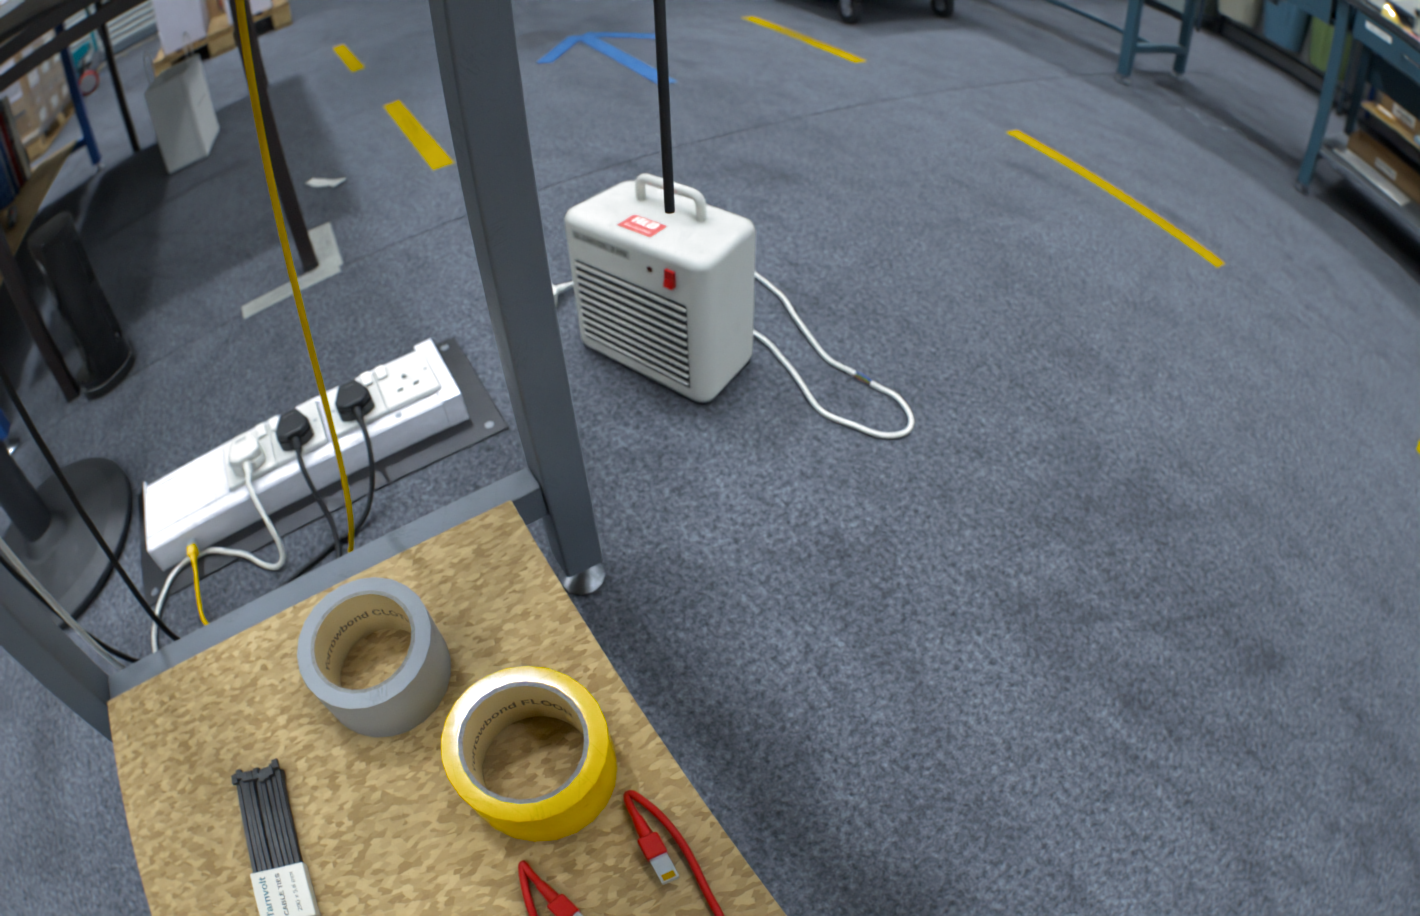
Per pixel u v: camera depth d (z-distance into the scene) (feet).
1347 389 3.172
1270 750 1.940
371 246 4.096
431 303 3.657
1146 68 7.000
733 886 1.369
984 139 4.909
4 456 2.202
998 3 8.397
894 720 2.200
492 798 1.348
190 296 3.965
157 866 1.292
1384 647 2.100
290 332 3.591
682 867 1.400
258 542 2.681
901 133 4.900
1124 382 3.170
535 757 1.565
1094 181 4.566
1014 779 2.034
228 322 3.717
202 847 1.349
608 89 5.546
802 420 3.035
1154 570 2.490
